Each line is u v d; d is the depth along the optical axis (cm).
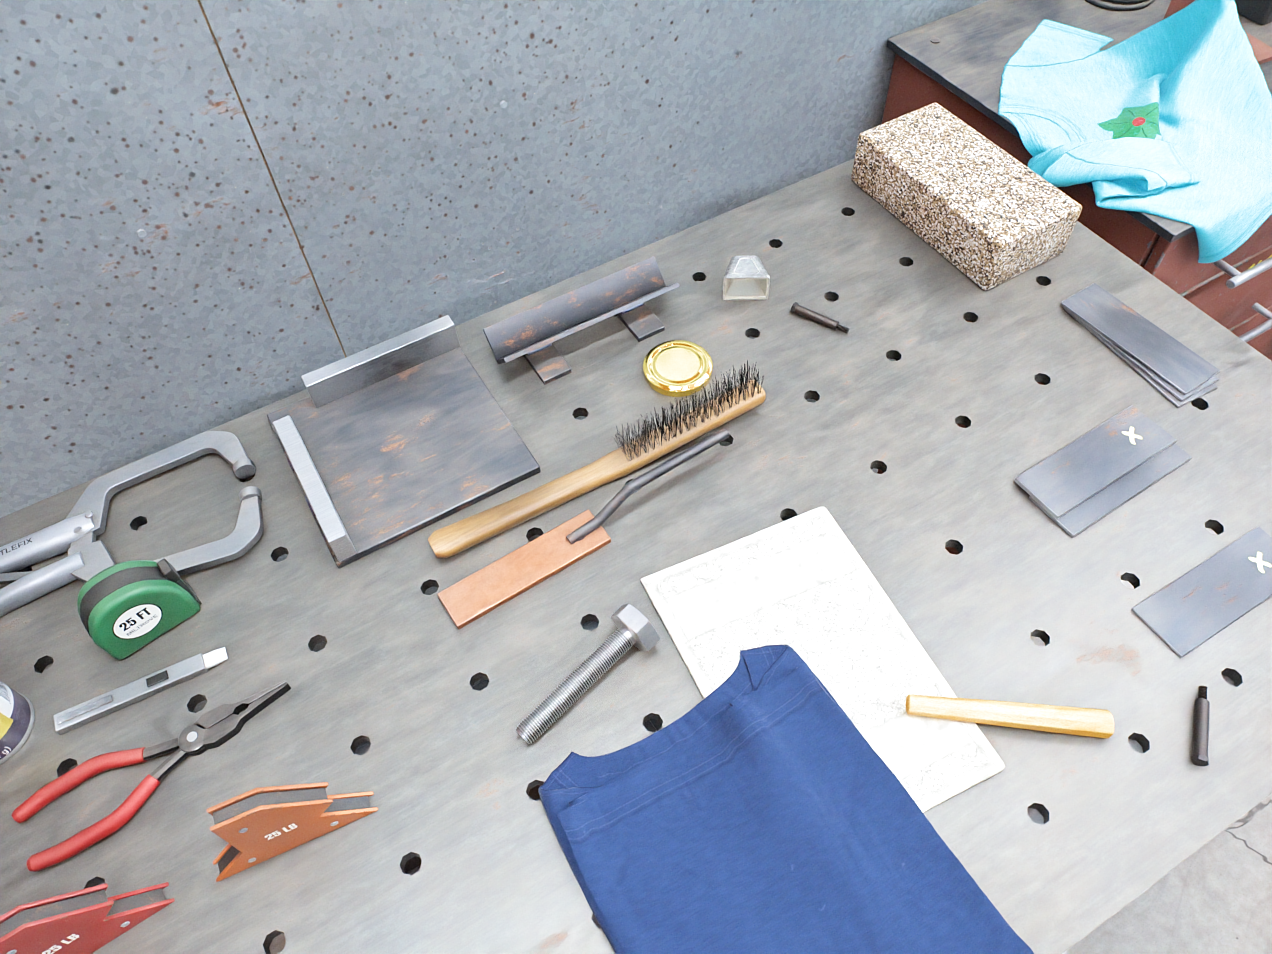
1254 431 86.7
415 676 75.4
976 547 80.5
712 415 87.1
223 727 72.4
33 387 99.6
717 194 132.8
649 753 70.9
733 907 63.7
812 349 94.8
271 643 77.7
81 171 86.9
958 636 75.7
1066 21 129.0
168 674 75.5
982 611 76.9
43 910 59.0
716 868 65.1
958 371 92.3
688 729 71.8
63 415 103.8
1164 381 89.8
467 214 112.9
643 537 82.4
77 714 73.6
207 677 76.1
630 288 97.9
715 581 79.0
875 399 90.6
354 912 65.2
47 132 83.1
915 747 70.1
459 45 97.3
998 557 79.9
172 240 96.1
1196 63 111.6
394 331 119.9
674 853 65.9
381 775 70.8
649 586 79.0
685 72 114.8
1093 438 85.7
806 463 86.4
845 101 132.9
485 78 101.5
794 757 68.8
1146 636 75.1
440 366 94.1
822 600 77.6
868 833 65.7
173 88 85.9
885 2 123.6
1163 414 88.2
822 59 125.0
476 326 98.5
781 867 64.8
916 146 103.4
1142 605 76.4
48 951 60.8
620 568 80.6
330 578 81.1
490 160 109.2
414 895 65.7
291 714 73.9
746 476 85.8
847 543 80.7
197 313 103.5
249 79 88.8
